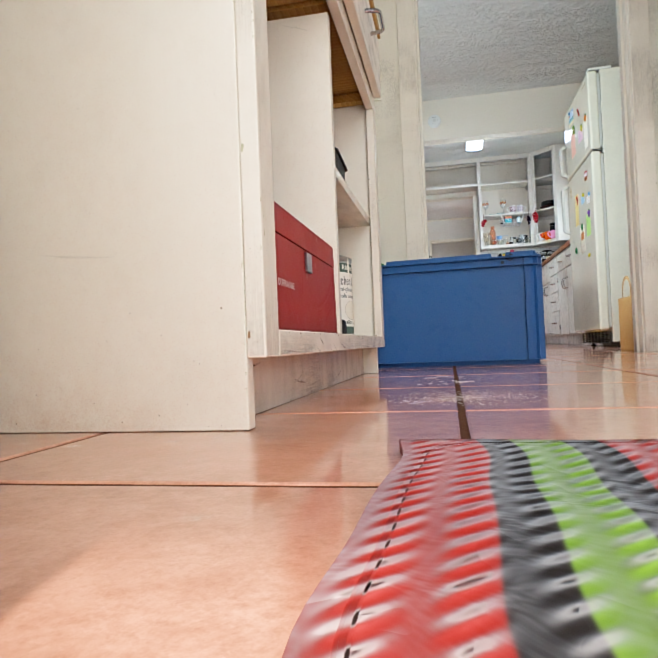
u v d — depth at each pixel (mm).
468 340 1789
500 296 1763
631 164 2436
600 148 3627
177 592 188
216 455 430
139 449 471
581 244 3966
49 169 597
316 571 201
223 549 226
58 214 594
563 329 5682
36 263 598
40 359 596
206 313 561
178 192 569
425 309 1828
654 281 2373
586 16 4451
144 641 157
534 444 365
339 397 867
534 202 7643
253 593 185
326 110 1065
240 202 557
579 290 4091
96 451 470
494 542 191
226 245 558
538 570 169
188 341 564
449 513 222
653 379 968
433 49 4870
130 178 579
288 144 1078
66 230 592
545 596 152
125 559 220
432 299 1822
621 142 3568
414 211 2566
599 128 3603
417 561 178
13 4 608
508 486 264
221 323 558
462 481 275
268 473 361
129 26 582
